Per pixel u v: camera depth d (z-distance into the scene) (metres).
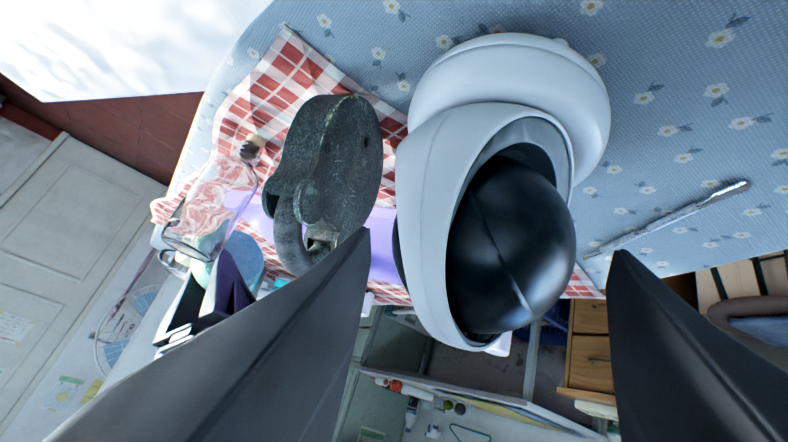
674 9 0.133
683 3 0.131
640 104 0.169
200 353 0.060
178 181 0.435
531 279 0.114
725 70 0.145
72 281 2.589
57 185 2.666
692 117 0.166
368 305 0.564
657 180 0.205
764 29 0.131
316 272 0.083
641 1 0.134
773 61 0.138
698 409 0.058
